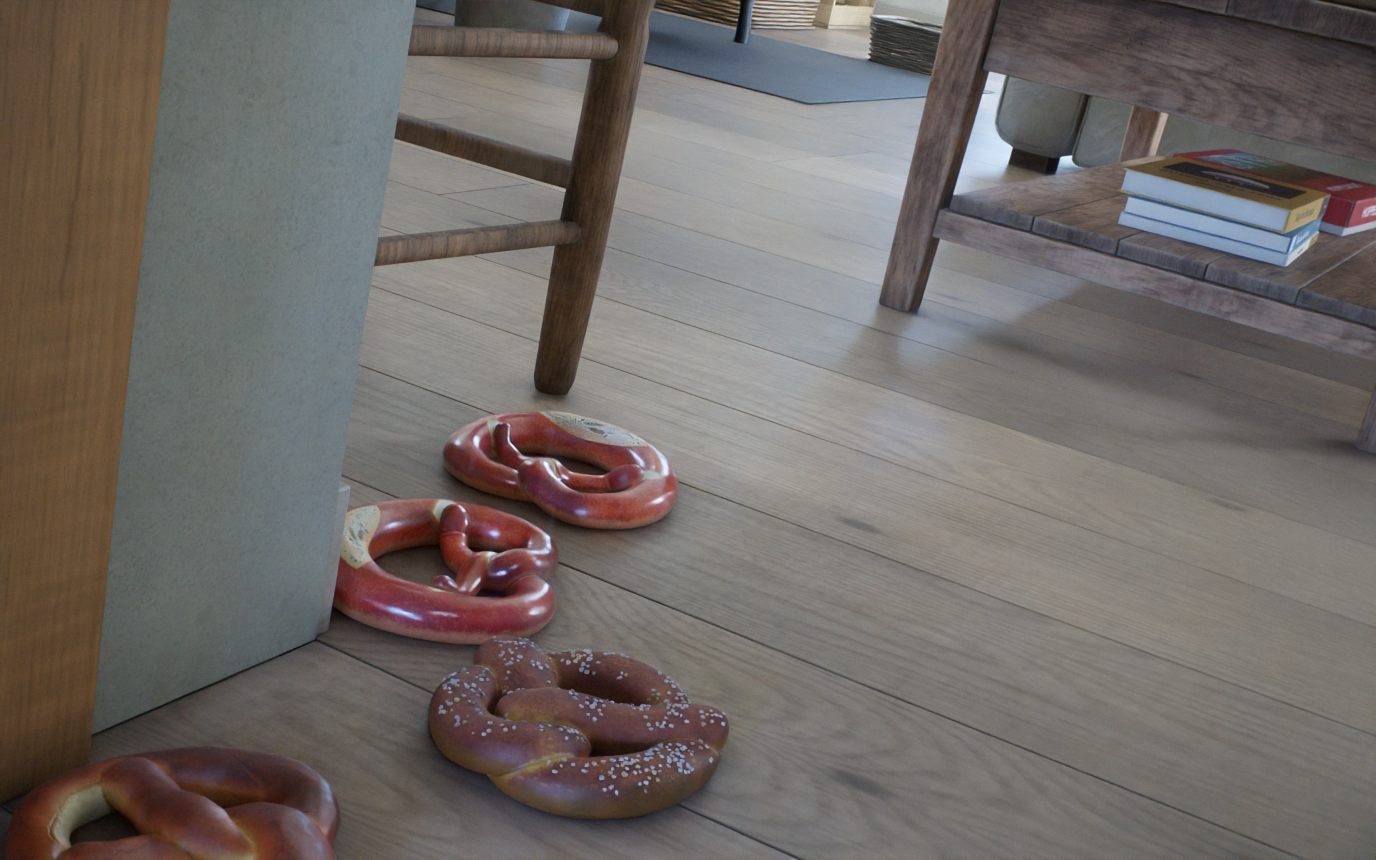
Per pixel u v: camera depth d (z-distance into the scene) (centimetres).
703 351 155.7
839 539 117.5
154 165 68.5
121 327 67.0
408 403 127.8
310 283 79.5
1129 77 168.7
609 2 125.7
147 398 72.9
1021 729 95.0
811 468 130.5
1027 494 134.0
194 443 76.5
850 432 140.8
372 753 80.4
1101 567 121.6
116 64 62.1
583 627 97.3
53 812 67.9
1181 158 199.7
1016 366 171.3
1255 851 86.6
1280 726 101.5
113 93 62.5
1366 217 210.7
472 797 78.3
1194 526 134.0
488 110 260.7
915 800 85.4
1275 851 87.0
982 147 323.8
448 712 80.9
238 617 83.7
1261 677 108.0
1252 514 139.6
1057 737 94.9
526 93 283.8
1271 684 107.2
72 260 63.6
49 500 66.9
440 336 145.4
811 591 108.1
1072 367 175.1
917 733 92.3
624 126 128.7
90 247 64.2
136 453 73.5
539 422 121.7
